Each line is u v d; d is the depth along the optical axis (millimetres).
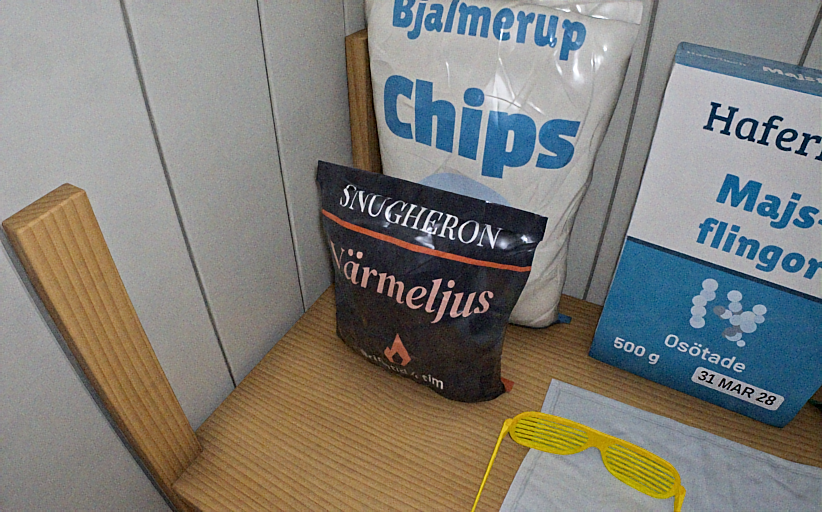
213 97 358
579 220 503
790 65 308
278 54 405
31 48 230
